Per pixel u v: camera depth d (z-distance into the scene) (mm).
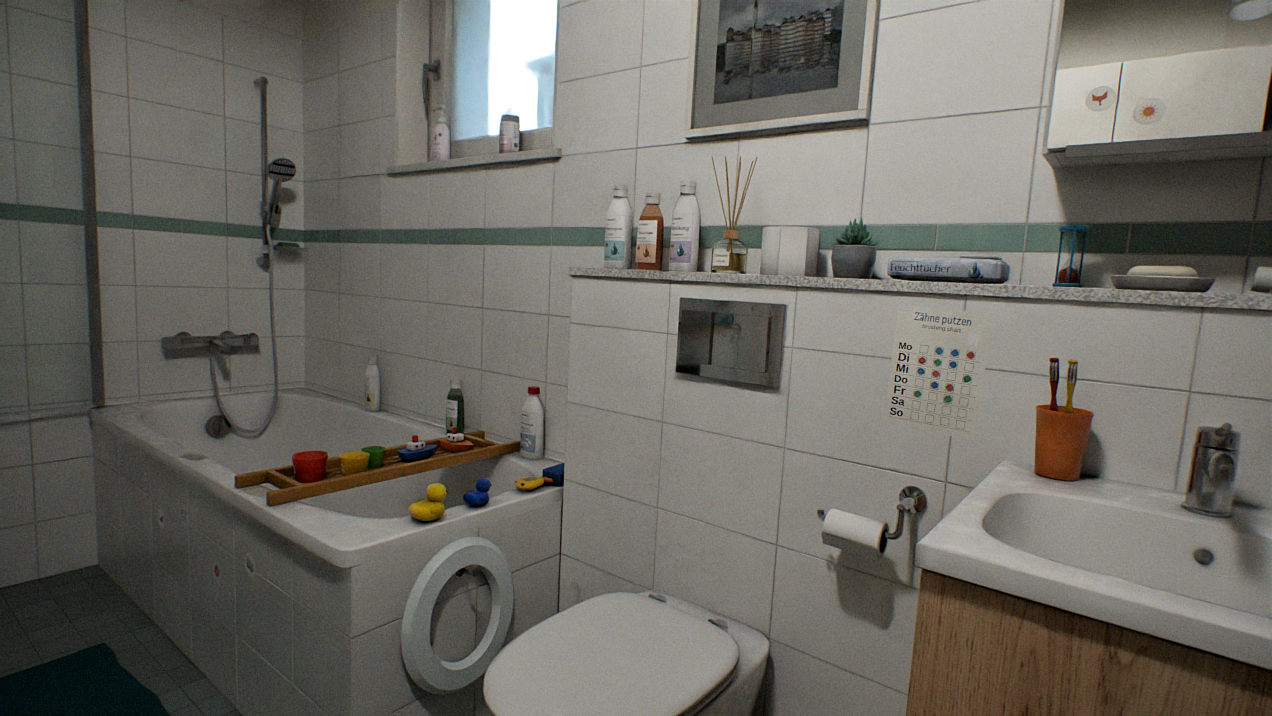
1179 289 951
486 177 2066
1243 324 885
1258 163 989
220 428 2517
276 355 2669
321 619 1345
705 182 1580
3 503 2160
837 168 1381
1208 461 778
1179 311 924
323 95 2642
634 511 1557
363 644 1298
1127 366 964
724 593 1417
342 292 2644
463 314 2178
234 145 2568
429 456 1853
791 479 1304
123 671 1760
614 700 1032
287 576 1430
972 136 1222
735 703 1195
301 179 2779
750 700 1261
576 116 1820
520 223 1983
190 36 2416
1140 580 844
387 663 1346
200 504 1721
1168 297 925
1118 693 602
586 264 1830
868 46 1306
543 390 1966
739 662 1242
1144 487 948
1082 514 883
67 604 2103
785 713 1344
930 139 1267
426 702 1435
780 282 1284
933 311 1122
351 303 2607
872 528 1122
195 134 2463
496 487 1987
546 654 1147
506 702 1019
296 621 1416
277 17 2642
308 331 2838
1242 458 893
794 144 1436
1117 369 972
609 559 1615
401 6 2311
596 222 1798
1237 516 837
